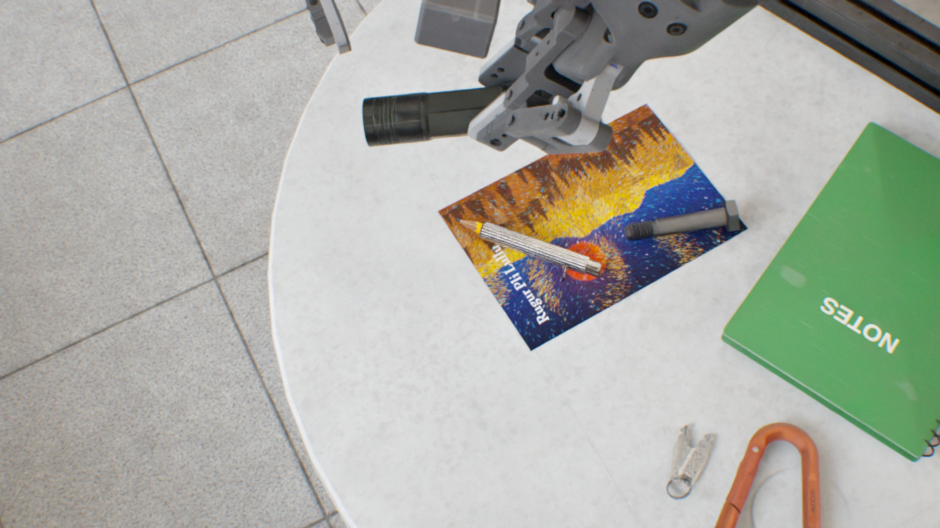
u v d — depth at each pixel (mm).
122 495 1272
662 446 734
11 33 1606
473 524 714
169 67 1563
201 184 1468
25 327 1378
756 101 861
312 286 799
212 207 1451
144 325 1374
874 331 754
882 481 716
